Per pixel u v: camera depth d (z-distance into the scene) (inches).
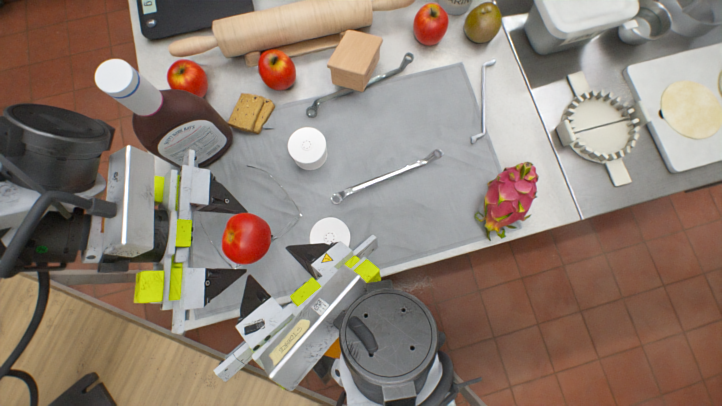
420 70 24.62
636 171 23.19
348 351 7.59
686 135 23.21
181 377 20.30
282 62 21.97
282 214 22.23
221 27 21.80
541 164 23.22
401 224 22.20
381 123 23.67
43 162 9.33
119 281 30.96
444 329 53.70
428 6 22.97
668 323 54.26
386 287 8.83
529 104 24.16
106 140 10.38
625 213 58.01
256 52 23.36
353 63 21.72
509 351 53.11
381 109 23.90
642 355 53.20
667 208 58.28
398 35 25.21
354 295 9.23
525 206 19.70
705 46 25.35
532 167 19.21
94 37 63.99
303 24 22.41
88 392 19.71
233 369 11.72
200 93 22.76
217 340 52.96
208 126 19.25
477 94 24.27
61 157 9.53
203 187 14.67
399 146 23.33
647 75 24.23
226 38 21.96
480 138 23.51
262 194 22.51
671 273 55.95
